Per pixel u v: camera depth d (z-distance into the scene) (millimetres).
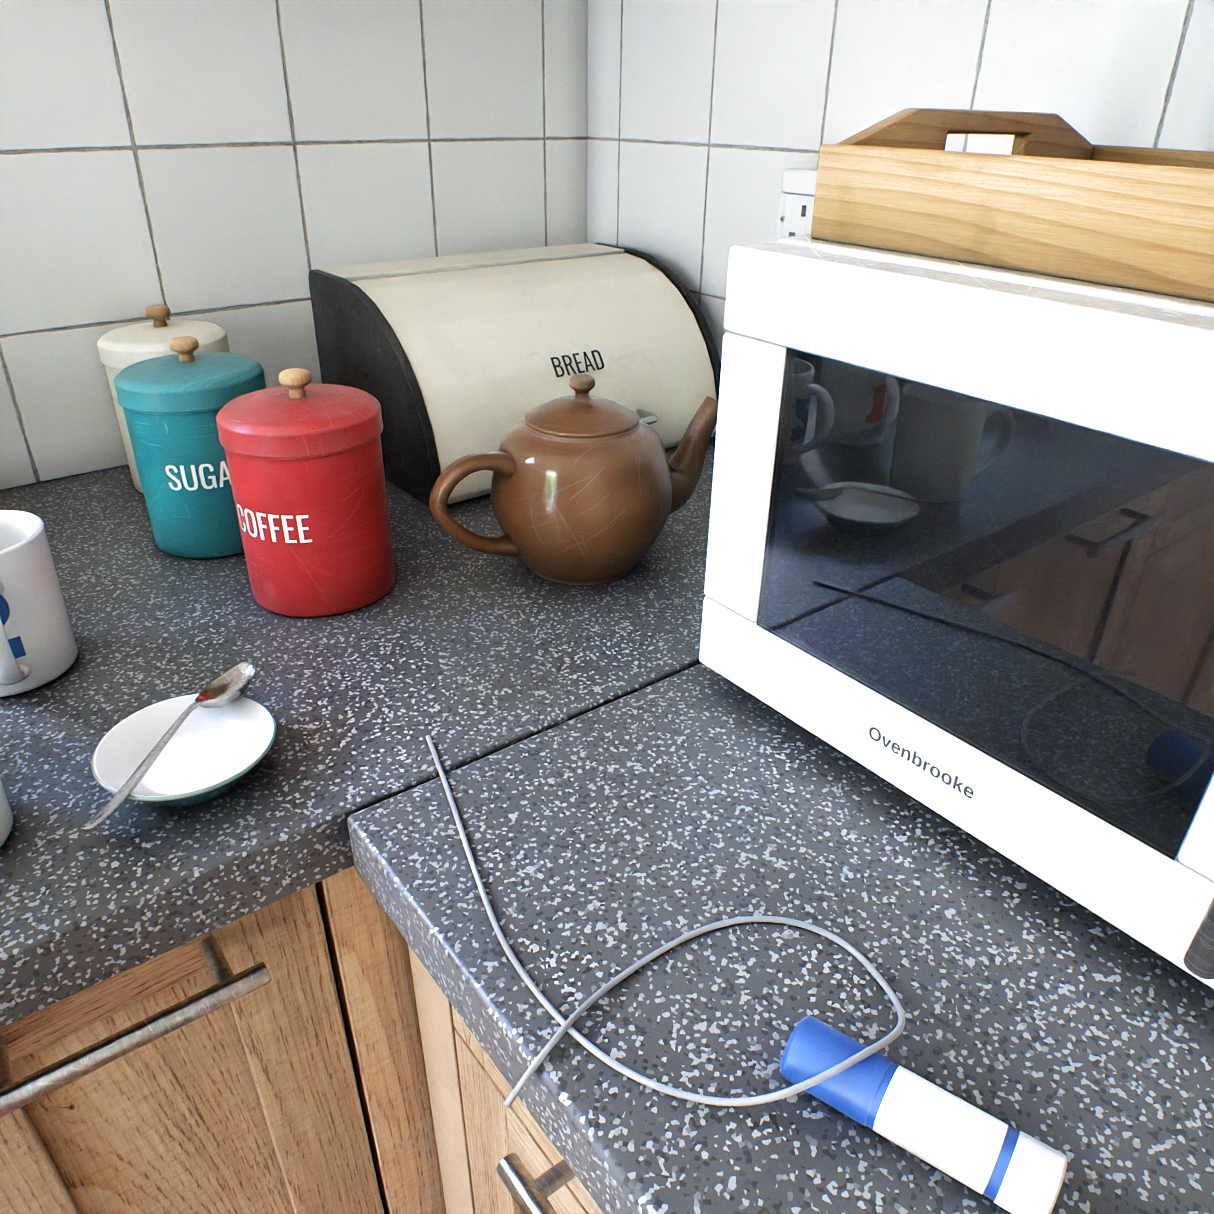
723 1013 371
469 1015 397
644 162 1019
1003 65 682
